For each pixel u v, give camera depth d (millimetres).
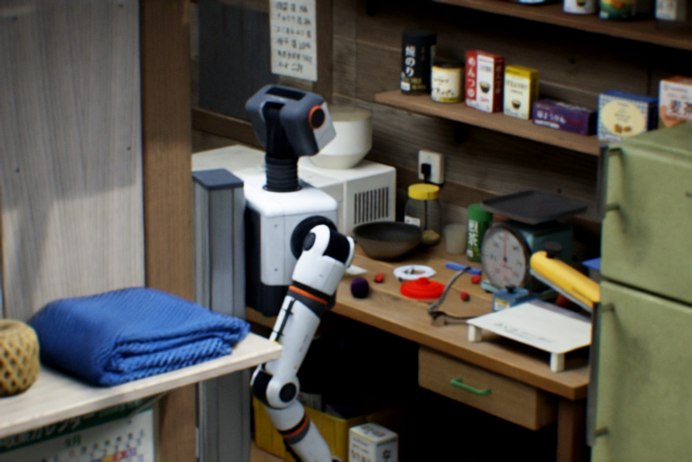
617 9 5002
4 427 2433
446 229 5837
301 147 4655
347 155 5724
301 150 4663
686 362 4406
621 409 4577
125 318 2629
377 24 5893
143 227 2794
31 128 2631
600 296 4560
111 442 2826
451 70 5490
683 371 4417
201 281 4698
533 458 5387
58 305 2682
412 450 5961
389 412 5731
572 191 5438
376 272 5511
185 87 2778
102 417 2805
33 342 2513
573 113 5189
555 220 5502
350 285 5398
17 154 2626
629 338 4518
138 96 2734
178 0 2737
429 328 5071
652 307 4450
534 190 5404
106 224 2746
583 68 5325
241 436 4780
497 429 5834
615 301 4529
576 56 5336
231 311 4695
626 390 4554
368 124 5747
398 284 5411
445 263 5592
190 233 2842
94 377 2555
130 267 2790
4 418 2450
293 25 6170
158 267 2817
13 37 2582
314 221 4604
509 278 5265
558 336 4864
